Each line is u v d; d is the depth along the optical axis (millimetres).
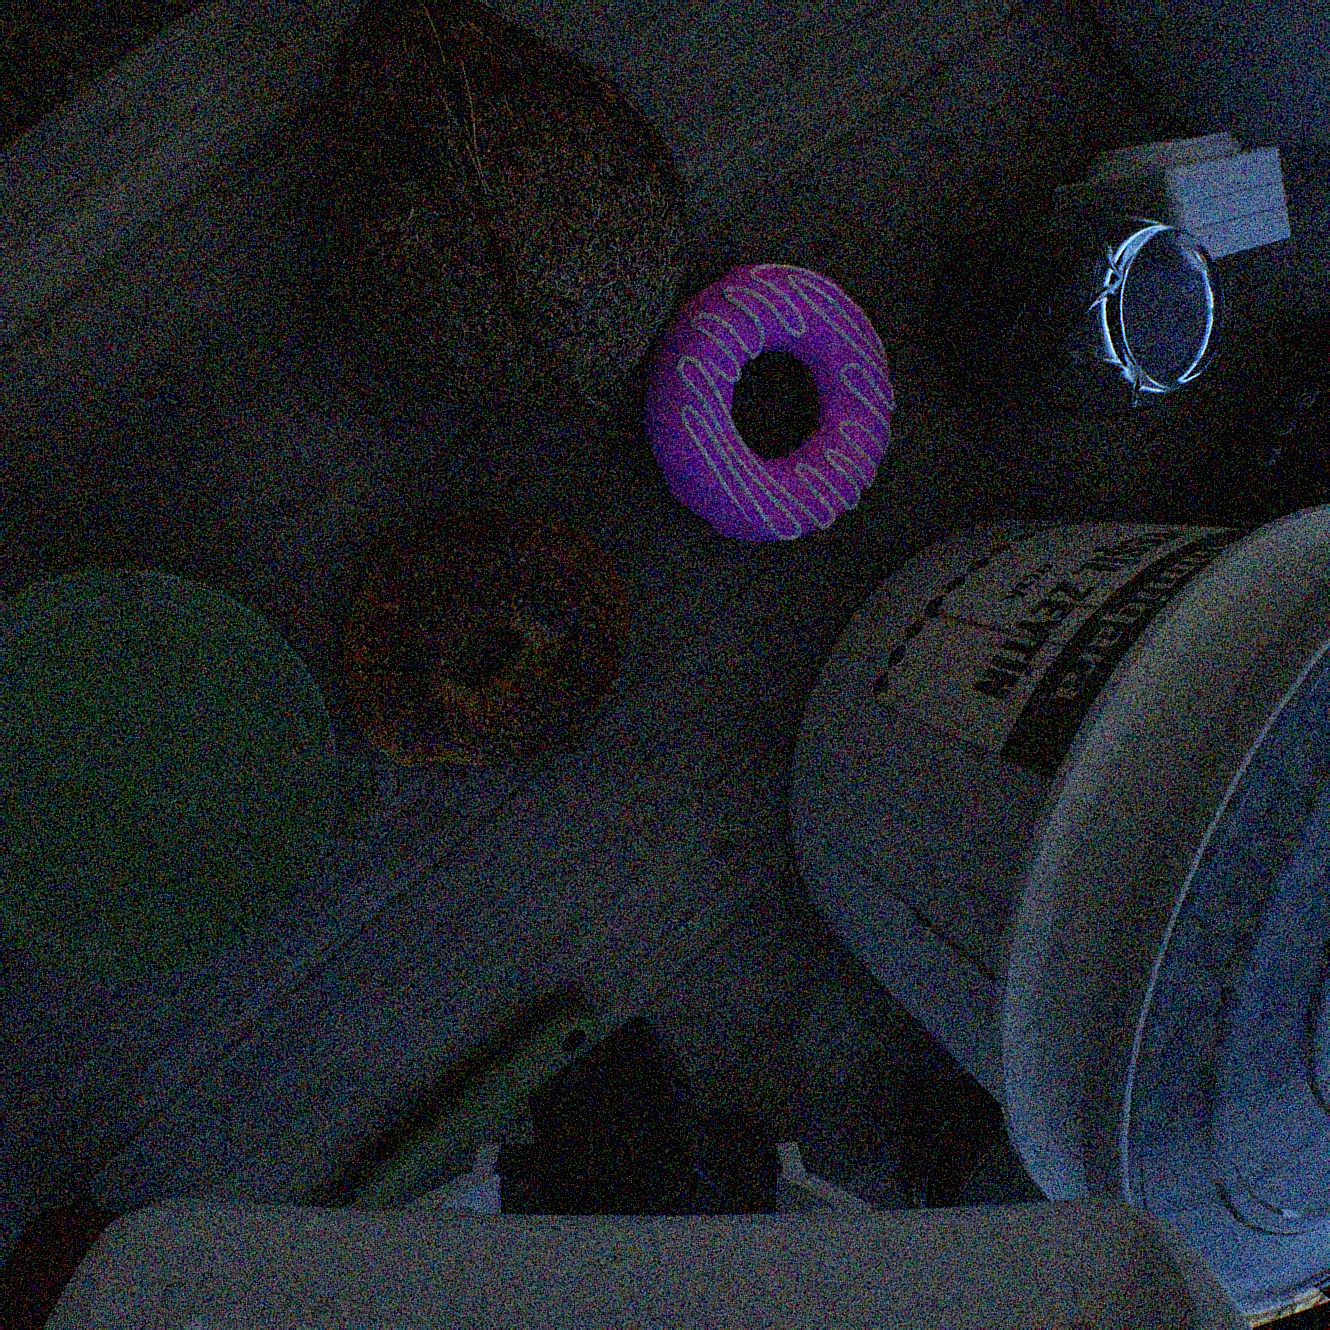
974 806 359
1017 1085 329
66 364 340
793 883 499
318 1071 428
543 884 450
